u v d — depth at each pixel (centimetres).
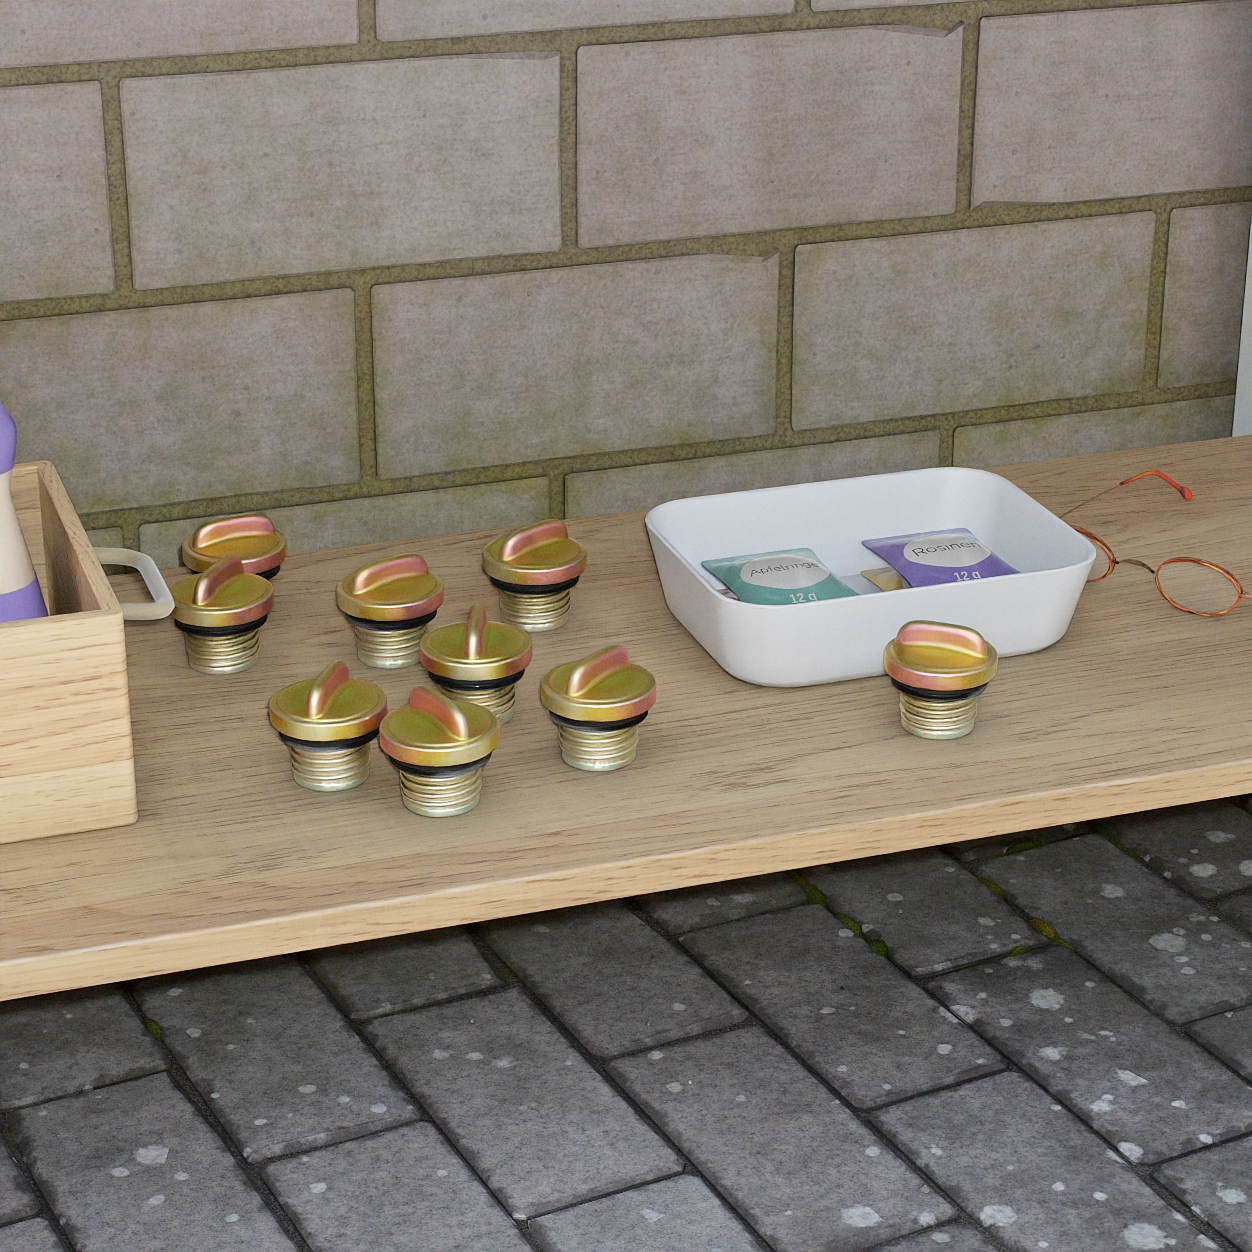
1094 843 165.6
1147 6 168.1
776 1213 131.9
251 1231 130.5
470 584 149.1
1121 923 156.9
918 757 130.3
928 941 155.0
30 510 137.3
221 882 119.3
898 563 143.5
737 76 161.2
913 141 166.4
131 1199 132.8
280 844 122.4
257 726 133.3
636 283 164.0
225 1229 130.7
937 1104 140.3
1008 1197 133.1
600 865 120.8
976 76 166.3
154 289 155.0
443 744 122.7
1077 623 144.5
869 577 146.8
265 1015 148.0
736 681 138.0
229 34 150.9
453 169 157.8
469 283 160.6
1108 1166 135.5
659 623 144.4
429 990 150.4
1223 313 177.8
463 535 155.5
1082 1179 134.5
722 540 147.6
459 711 123.1
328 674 126.2
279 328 157.9
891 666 131.1
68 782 122.2
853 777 128.4
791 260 167.0
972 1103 140.4
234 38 151.0
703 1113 139.6
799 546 149.0
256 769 129.1
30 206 150.8
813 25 161.9
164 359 156.4
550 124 158.6
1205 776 129.6
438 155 157.2
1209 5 169.4
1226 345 178.8
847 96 163.9
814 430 171.7
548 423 165.4
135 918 116.5
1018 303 172.8
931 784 127.8
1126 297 175.1
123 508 158.9
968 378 173.6
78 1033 146.3
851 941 155.1
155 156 152.0
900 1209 132.2
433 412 162.8
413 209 157.9
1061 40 167.0
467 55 155.7
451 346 161.7
